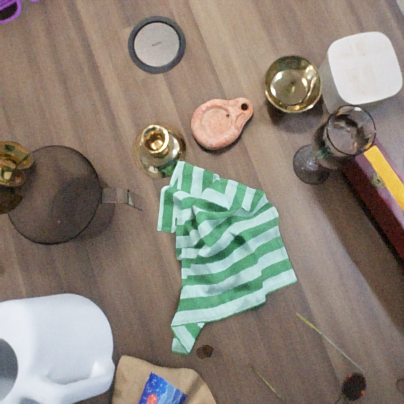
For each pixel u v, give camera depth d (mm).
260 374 541
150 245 573
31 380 398
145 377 512
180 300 549
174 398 495
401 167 591
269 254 568
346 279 563
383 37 563
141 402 501
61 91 615
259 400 535
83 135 602
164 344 549
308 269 566
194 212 538
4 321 402
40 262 569
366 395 536
